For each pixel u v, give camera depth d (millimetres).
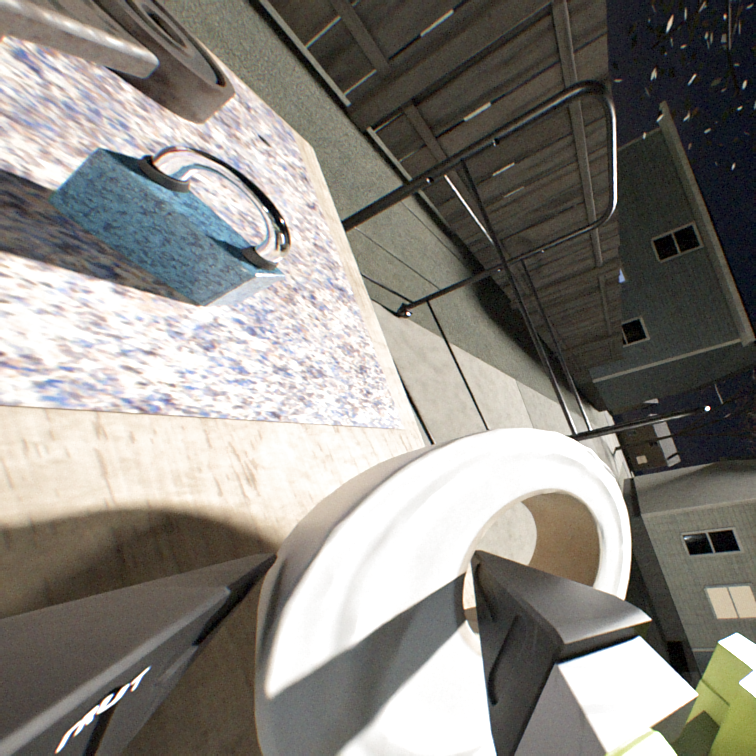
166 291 100
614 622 52
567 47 1615
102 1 96
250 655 89
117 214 84
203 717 77
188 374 98
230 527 95
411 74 1551
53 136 88
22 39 85
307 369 139
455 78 1669
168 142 117
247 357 117
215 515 93
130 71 106
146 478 82
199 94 119
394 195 797
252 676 88
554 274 3636
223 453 100
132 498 79
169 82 114
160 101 118
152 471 84
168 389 92
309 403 134
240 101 157
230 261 94
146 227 86
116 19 99
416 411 984
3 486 64
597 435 865
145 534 79
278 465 114
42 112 88
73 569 68
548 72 1722
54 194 80
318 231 177
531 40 1582
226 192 132
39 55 92
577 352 6629
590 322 5224
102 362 82
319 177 197
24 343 72
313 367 142
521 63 1665
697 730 51
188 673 78
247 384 113
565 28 1542
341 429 145
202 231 88
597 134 2122
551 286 3823
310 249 166
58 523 68
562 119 1982
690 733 50
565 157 2238
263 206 86
